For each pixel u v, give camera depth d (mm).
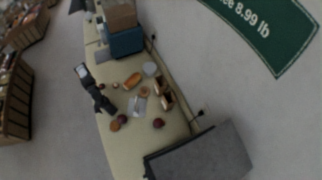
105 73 1133
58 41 2913
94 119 1805
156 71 1116
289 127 169
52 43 2905
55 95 2047
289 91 172
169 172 262
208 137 301
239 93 373
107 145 807
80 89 2093
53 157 1453
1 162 1150
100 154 1527
